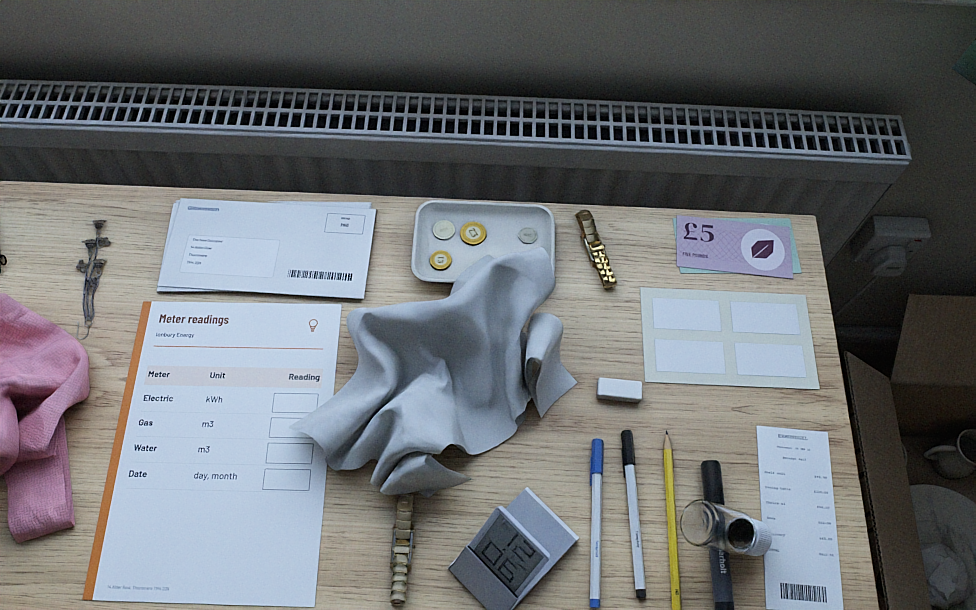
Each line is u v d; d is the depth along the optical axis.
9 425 0.741
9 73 1.025
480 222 0.905
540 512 0.752
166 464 0.782
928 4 0.859
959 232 1.243
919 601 1.135
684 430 0.802
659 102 1.021
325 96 0.983
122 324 0.850
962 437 1.489
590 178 1.013
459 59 0.971
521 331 0.850
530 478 0.780
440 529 0.757
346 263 0.878
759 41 0.921
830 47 0.923
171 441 0.792
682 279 0.879
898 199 1.176
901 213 1.207
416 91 1.025
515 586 0.698
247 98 0.984
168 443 0.791
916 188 1.150
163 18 0.932
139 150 0.994
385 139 0.956
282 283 0.866
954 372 1.316
